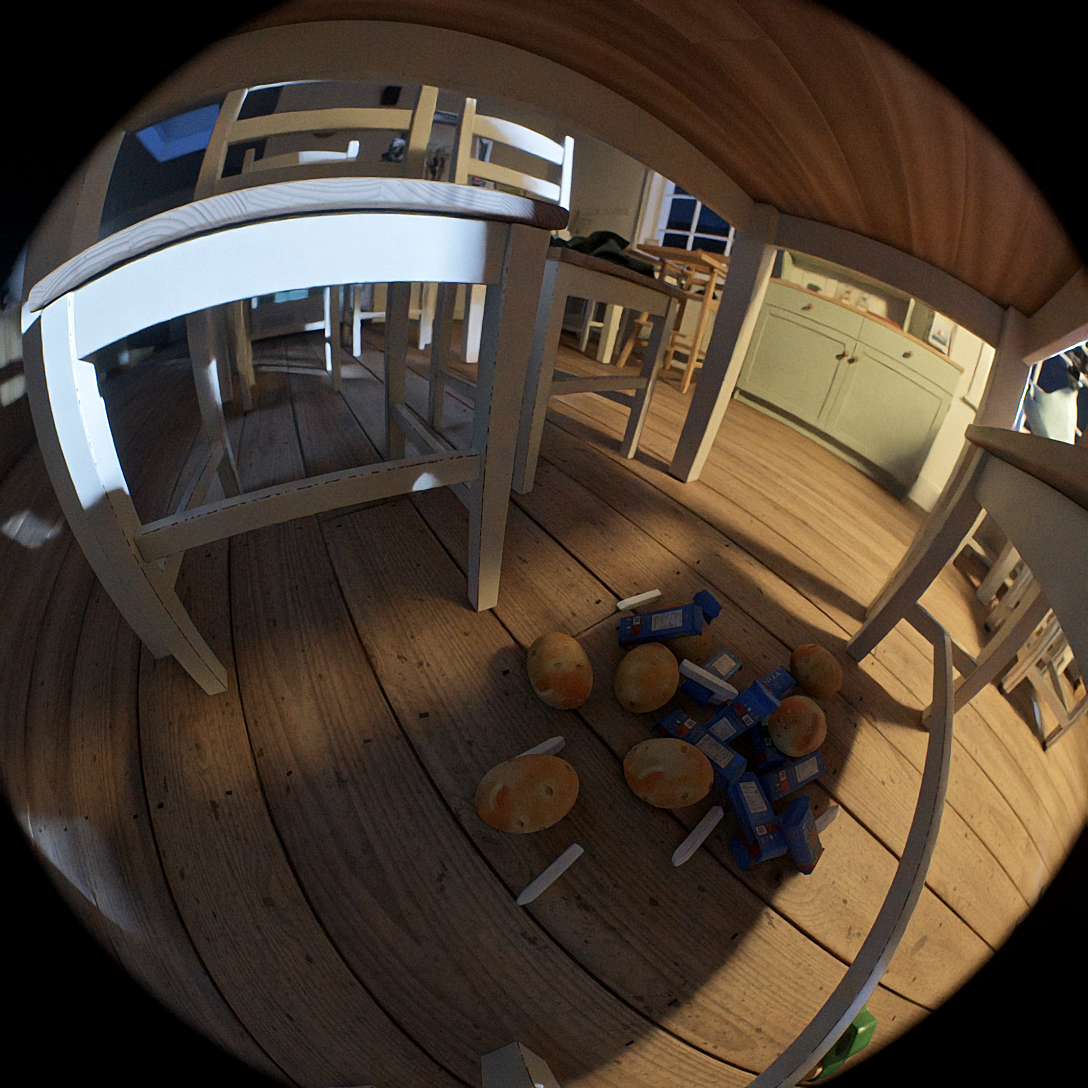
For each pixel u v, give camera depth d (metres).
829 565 0.728
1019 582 0.499
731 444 1.276
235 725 0.274
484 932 0.189
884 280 0.370
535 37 0.112
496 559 0.431
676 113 0.241
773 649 0.499
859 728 0.384
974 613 0.702
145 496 0.504
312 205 0.124
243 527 0.237
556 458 0.879
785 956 0.147
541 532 0.637
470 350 1.531
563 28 0.093
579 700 0.350
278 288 0.155
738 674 0.455
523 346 0.284
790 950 0.152
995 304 0.188
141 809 0.139
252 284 0.142
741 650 0.490
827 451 1.723
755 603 0.579
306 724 0.306
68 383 0.069
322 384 1.151
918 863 0.109
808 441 1.767
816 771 0.315
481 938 0.183
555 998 0.139
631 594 0.552
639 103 0.238
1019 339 0.162
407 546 0.552
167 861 0.117
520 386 0.308
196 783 0.203
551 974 0.161
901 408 1.300
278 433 0.799
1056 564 0.069
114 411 0.896
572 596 0.529
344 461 0.725
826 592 0.640
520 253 0.226
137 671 0.256
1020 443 0.123
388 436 0.637
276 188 0.100
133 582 0.174
